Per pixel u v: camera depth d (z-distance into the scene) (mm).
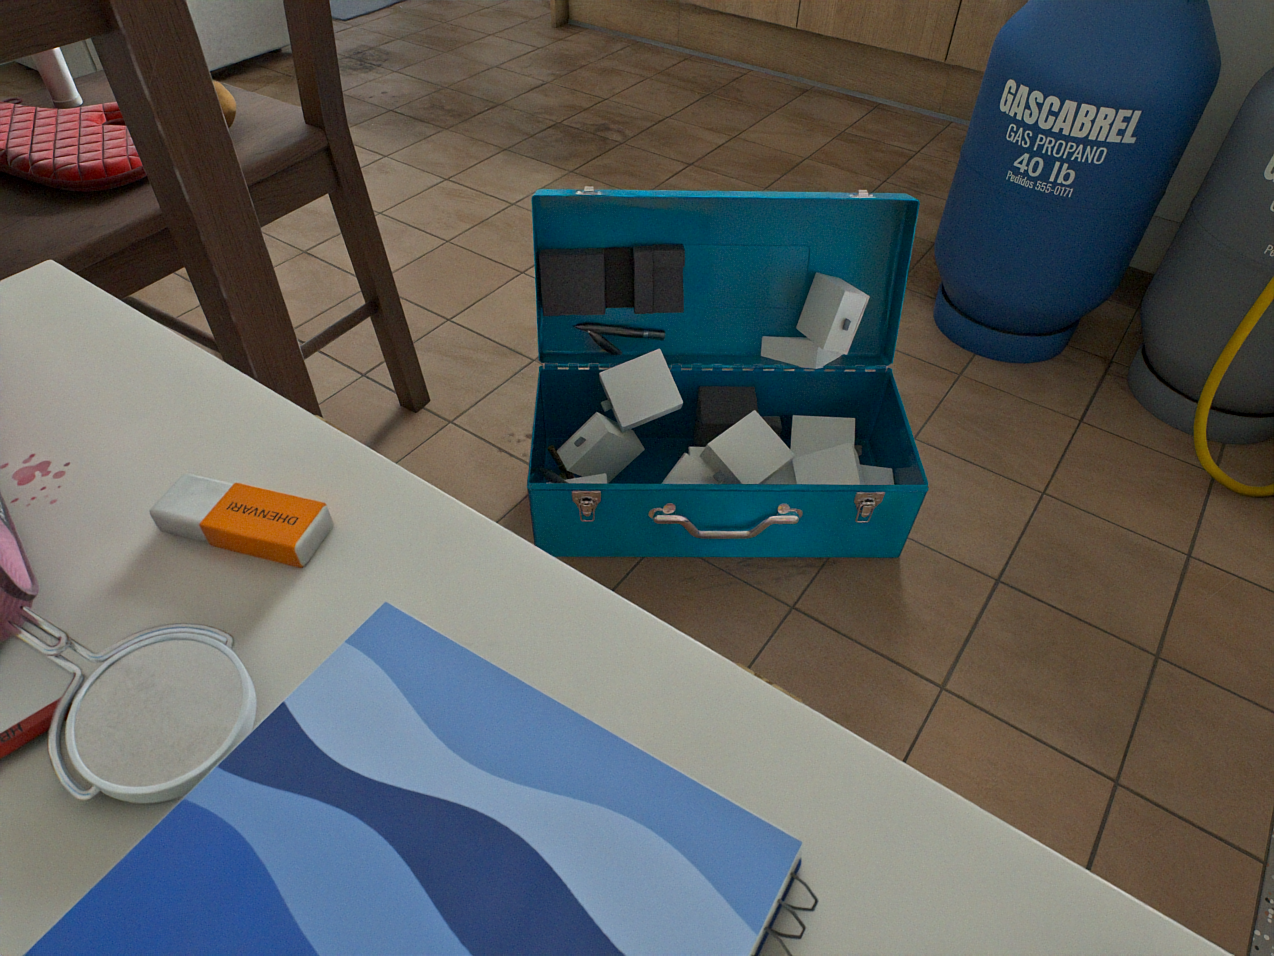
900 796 239
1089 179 1150
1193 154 1352
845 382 1167
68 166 823
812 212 1092
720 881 213
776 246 1114
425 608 283
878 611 1049
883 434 1182
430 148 1980
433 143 2000
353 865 214
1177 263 1202
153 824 230
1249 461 1253
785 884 214
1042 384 1377
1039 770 902
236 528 291
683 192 1059
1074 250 1225
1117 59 1057
